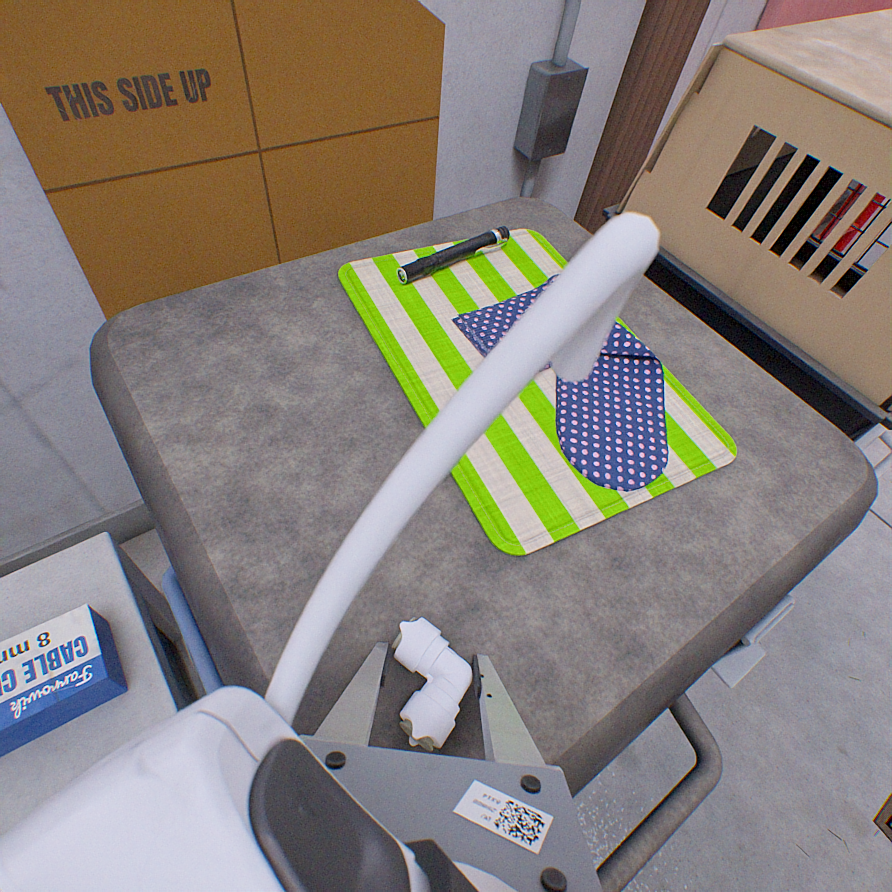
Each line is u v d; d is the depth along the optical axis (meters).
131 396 0.356
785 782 0.884
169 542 0.320
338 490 0.333
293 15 0.548
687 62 0.960
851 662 1.018
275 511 0.319
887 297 0.489
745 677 0.977
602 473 0.356
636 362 0.415
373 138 0.685
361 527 0.075
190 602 0.315
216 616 0.287
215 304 0.415
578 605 0.307
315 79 0.600
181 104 0.542
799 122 0.496
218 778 0.066
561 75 0.757
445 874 0.078
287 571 0.299
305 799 0.076
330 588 0.079
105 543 0.502
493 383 0.063
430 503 0.335
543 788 0.159
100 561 0.492
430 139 0.734
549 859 0.134
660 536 0.341
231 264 0.686
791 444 0.401
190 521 0.310
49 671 0.395
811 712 0.955
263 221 0.673
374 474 0.342
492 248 0.487
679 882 0.789
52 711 0.390
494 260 0.487
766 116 0.514
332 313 0.424
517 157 0.886
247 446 0.343
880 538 1.194
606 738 0.274
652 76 0.876
